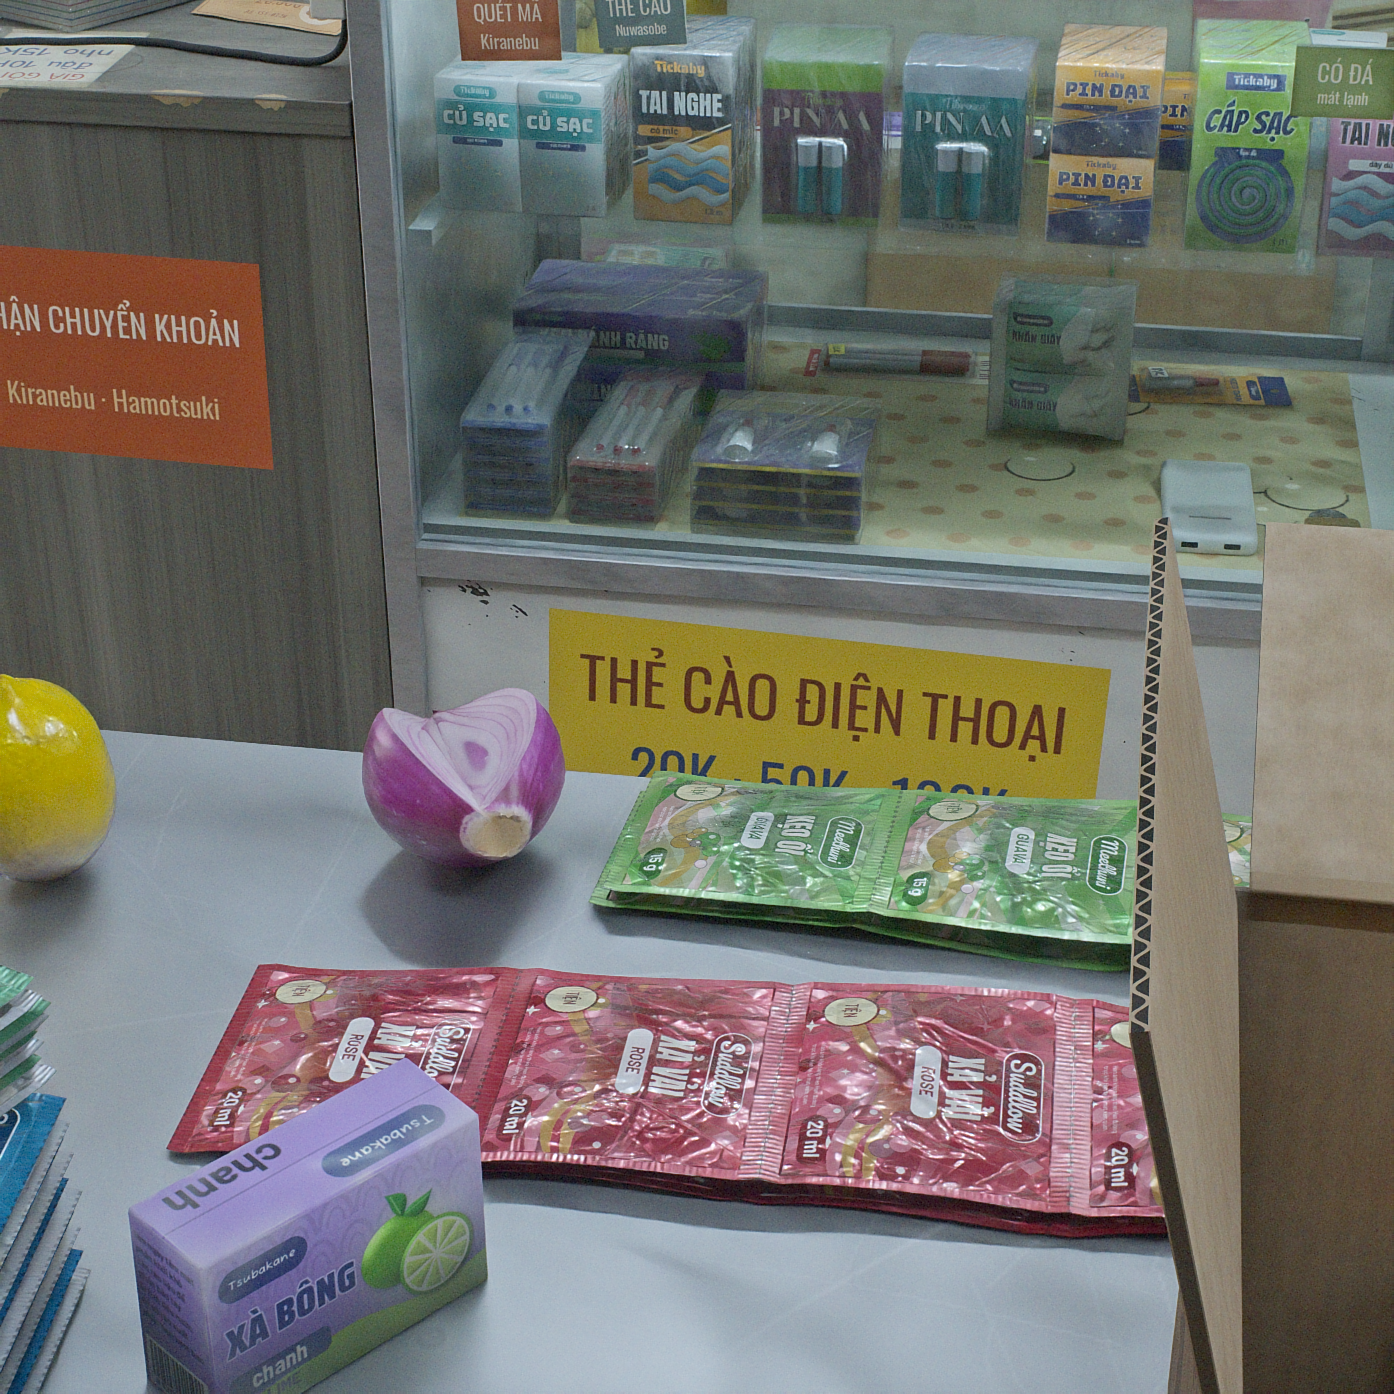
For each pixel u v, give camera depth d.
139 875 0.916
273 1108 0.788
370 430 1.889
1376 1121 0.636
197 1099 0.799
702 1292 0.726
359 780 0.973
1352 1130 0.638
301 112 1.777
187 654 2.011
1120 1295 0.724
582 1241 0.745
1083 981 0.857
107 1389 0.694
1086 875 0.878
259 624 1.986
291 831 0.941
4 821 0.869
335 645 1.983
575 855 0.926
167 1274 0.662
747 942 0.878
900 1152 0.760
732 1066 0.798
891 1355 0.704
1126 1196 0.747
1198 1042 0.472
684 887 0.884
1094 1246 0.742
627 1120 0.773
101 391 1.912
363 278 1.833
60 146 1.825
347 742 2.024
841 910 0.868
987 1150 0.763
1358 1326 0.667
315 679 2.001
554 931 0.884
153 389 1.904
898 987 0.828
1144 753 0.474
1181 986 0.454
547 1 1.719
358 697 2.002
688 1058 0.802
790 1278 0.731
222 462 1.923
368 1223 0.685
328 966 0.866
